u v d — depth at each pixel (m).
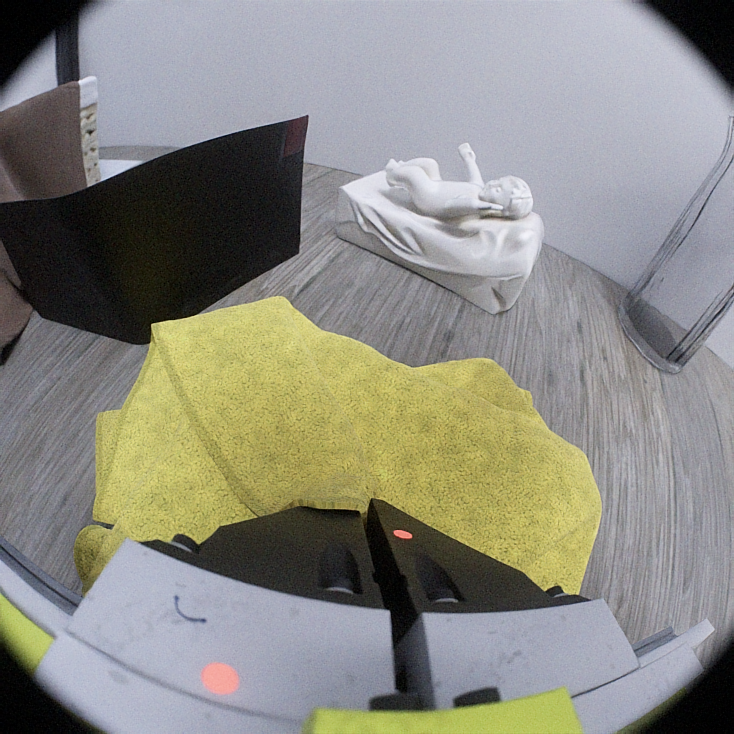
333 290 0.189
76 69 0.263
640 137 0.163
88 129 0.216
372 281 0.199
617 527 0.118
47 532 0.082
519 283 0.172
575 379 0.173
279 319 0.139
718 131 0.108
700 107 0.106
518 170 0.243
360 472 0.114
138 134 0.362
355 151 0.294
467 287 0.194
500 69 0.183
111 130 0.369
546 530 0.092
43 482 0.094
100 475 0.103
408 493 0.114
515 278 0.171
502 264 0.172
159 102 0.309
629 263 0.245
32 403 0.114
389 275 0.205
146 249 0.112
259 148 0.124
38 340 0.138
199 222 0.127
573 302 0.224
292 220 0.181
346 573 0.058
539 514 0.096
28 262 0.106
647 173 0.181
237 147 0.114
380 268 0.209
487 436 0.120
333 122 0.277
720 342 0.225
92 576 0.067
